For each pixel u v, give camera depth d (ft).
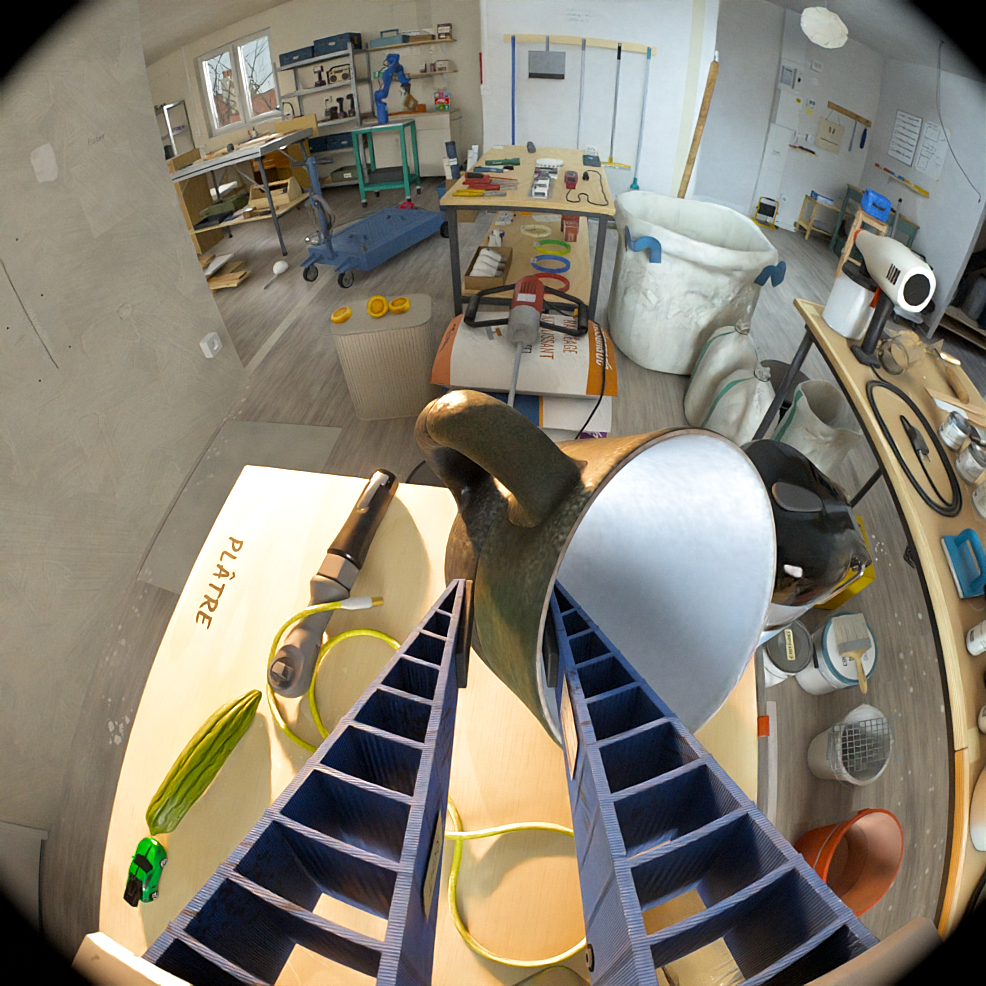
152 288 3.786
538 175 4.070
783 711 3.170
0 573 2.179
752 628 0.406
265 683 1.146
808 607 0.527
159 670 1.133
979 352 7.963
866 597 3.764
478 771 1.017
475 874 0.838
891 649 3.345
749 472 0.370
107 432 3.557
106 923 0.494
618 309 5.589
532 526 0.319
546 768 1.019
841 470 4.895
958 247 5.714
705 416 4.557
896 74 5.053
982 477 1.496
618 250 5.298
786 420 4.234
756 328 6.969
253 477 1.637
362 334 4.453
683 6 4.892
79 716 2.929
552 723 0.283
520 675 0.299
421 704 0.205
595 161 4.983
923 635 3.359
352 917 0.736
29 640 2.449
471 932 0.729
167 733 1.006
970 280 7.167
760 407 3.814
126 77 2.025
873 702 3.040
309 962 0.621
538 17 5.849
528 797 0.971
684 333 5.274
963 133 3.762
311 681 1.114
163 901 0.641
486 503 0.409
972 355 7.702
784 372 5.132
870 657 2.817
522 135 8.388
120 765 2.722
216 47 8.467
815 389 4.076
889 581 3.845
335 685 1.157
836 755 2.361
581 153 5.503
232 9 6.246
